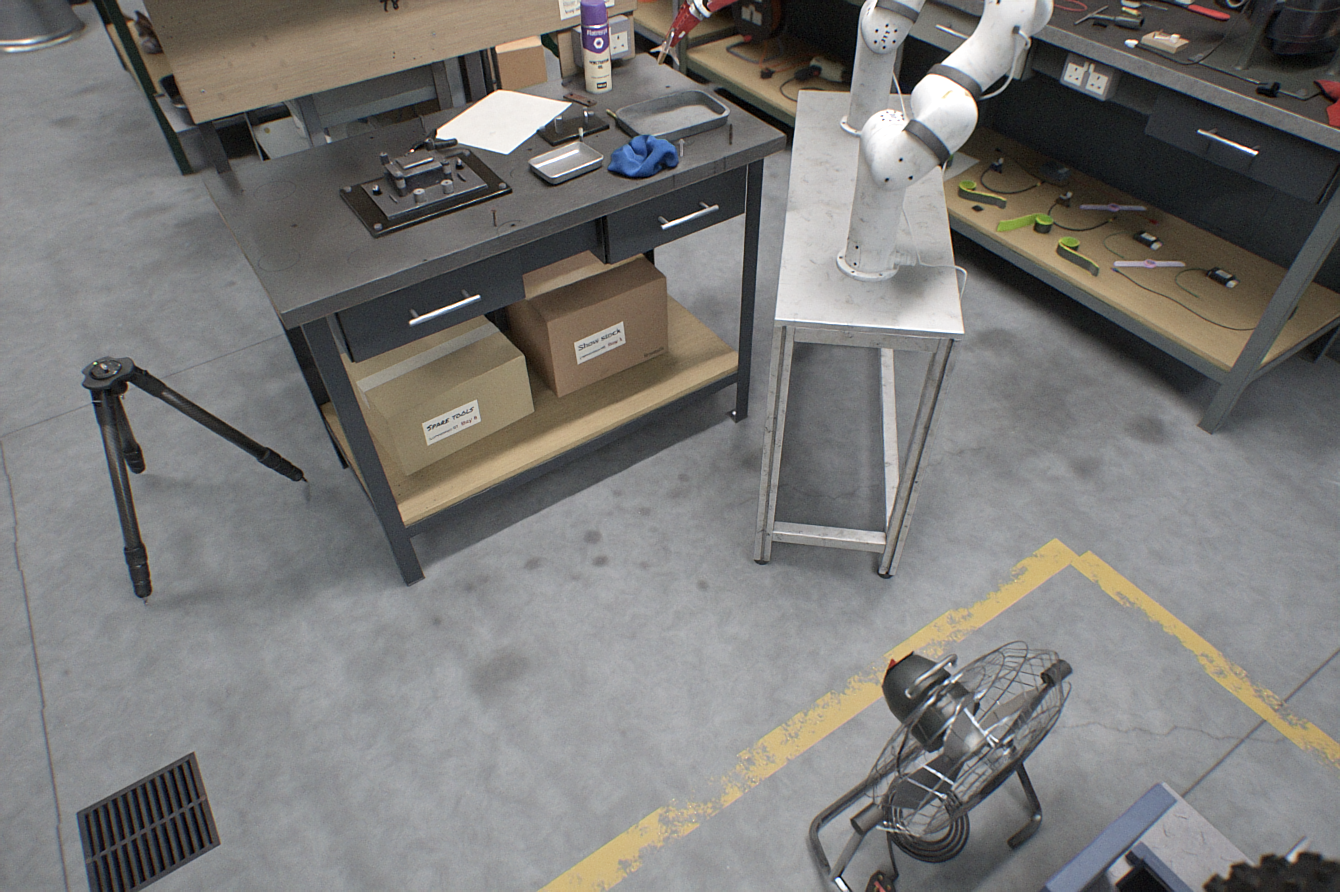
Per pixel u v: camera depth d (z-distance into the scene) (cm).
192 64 171.1
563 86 215.3
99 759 188.4
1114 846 123.5
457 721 192.7
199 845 175.7
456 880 169.2
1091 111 305.2
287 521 234.9
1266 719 188.6
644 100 208.7
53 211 355.1
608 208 178.2
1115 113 298.2
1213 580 214.5
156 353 287.7
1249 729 187.1
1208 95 209.1
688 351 247.6
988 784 138.7
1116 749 184.7
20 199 362.8
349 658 204.6
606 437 228.6
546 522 232.6
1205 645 201.7
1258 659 198.9
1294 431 250.1
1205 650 200.8
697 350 247.8
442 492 211.6
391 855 172.8
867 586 215.6
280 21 175.3
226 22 170.1
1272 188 266.2
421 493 211.6
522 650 205.0
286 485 244.3
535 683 198.9
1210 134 210.3
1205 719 189.0
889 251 170.4
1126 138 298.6
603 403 233.0
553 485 241.9
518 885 168.3
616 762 185.2
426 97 206.9
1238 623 205.7
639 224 187.9
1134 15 237.5
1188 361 246.9
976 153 326.3
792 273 175.2
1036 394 263.7
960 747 141.7
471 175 180.4
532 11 203.5
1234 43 223.1
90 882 170.6
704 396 242.2
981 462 244.3
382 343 168.9
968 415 257.9
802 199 195.5
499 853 172.6
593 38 202.6
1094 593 212.6
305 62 182.4
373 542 229.1
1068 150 319.0
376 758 187.1
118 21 329.0
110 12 326.0
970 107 142.4
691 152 189.5
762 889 166.8
